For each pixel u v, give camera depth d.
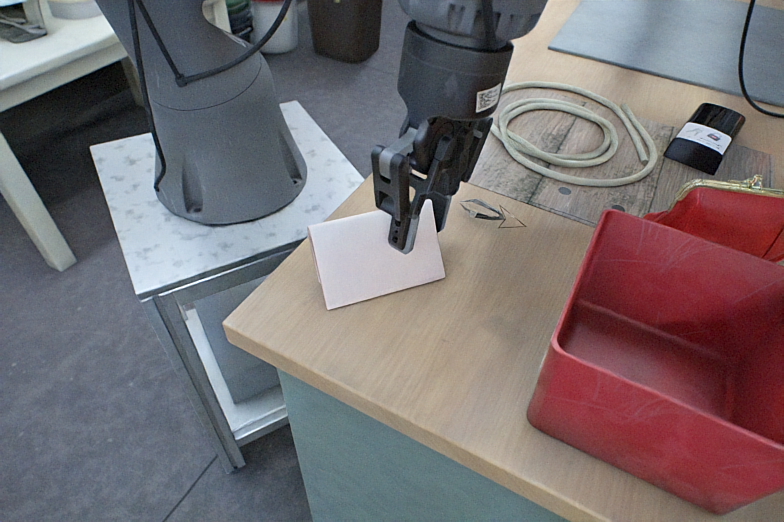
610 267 0.410
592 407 0.307
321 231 0.411
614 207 0.542
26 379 1.236
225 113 0.674
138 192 0.798
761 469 0.272
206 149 0.698
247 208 0.756
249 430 1.036
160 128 0.705
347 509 0.615
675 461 0.304
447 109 0.338
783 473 0.266
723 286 0.374
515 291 0.452
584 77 0.755
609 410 0.301
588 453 0.346
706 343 0.410
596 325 0.426
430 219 0.443
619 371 0.396
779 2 1.047
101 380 1.246
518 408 0.372
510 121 0.653
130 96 2.174
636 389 0.276
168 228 0.746
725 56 0.824
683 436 0.285
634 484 0.338
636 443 0.311
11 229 1.585
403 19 2.939
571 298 0.316
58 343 1.311
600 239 0.397
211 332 1.062
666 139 0.644
